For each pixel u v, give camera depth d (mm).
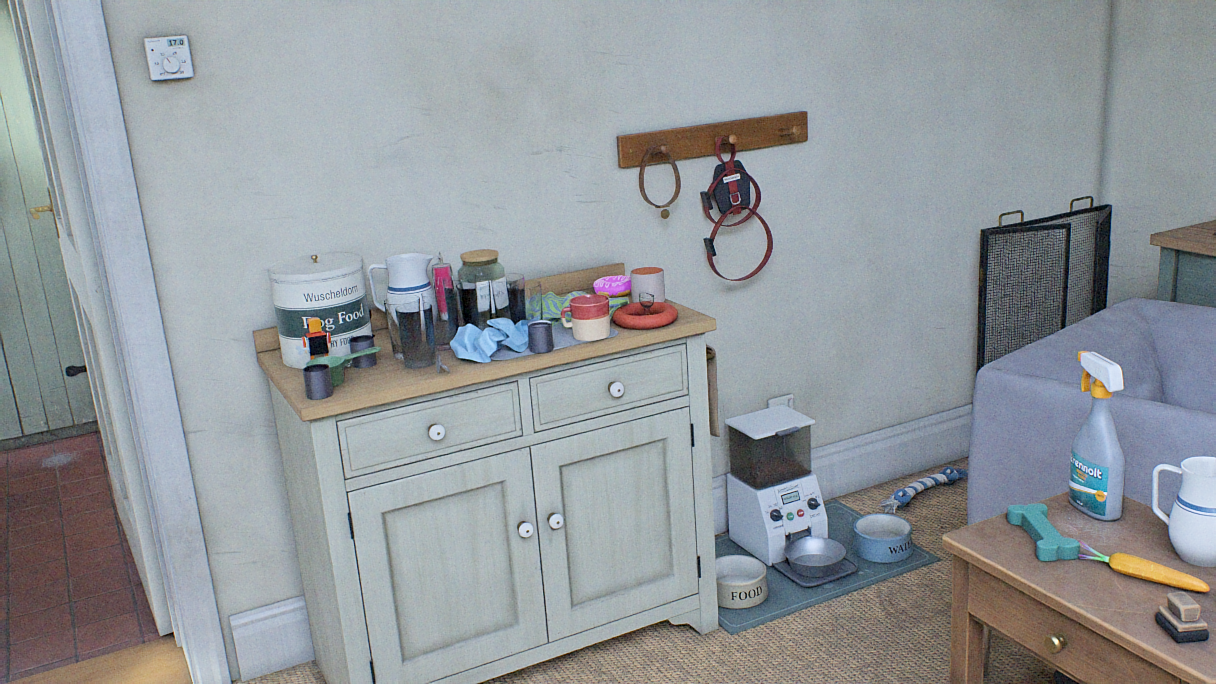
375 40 2536
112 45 2300
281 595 2740
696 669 2644
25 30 2843
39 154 4132
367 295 2664
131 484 2815
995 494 2377
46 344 4290
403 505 2335
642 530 2631
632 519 2611
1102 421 1871
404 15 2552
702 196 2970
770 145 3058
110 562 3380
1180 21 3338
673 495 2643
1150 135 3501
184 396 2526
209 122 2417
